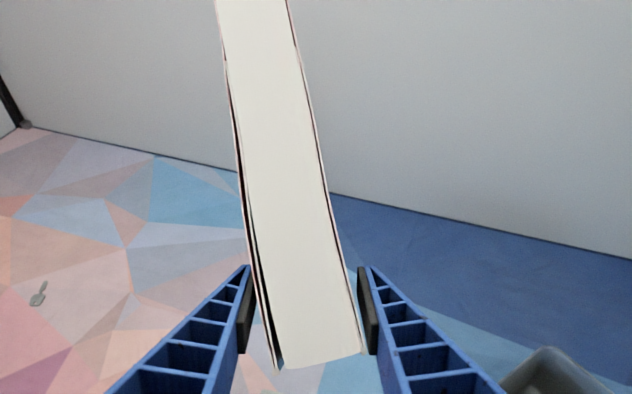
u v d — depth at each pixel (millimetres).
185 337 103
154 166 992
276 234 117
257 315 708
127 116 978
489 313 695
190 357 95
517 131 682
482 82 651
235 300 113
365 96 735
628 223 717
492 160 730
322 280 114
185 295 740
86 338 690
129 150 1039
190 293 743
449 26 616
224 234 836
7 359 669
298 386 623
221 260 791
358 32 668
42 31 899
